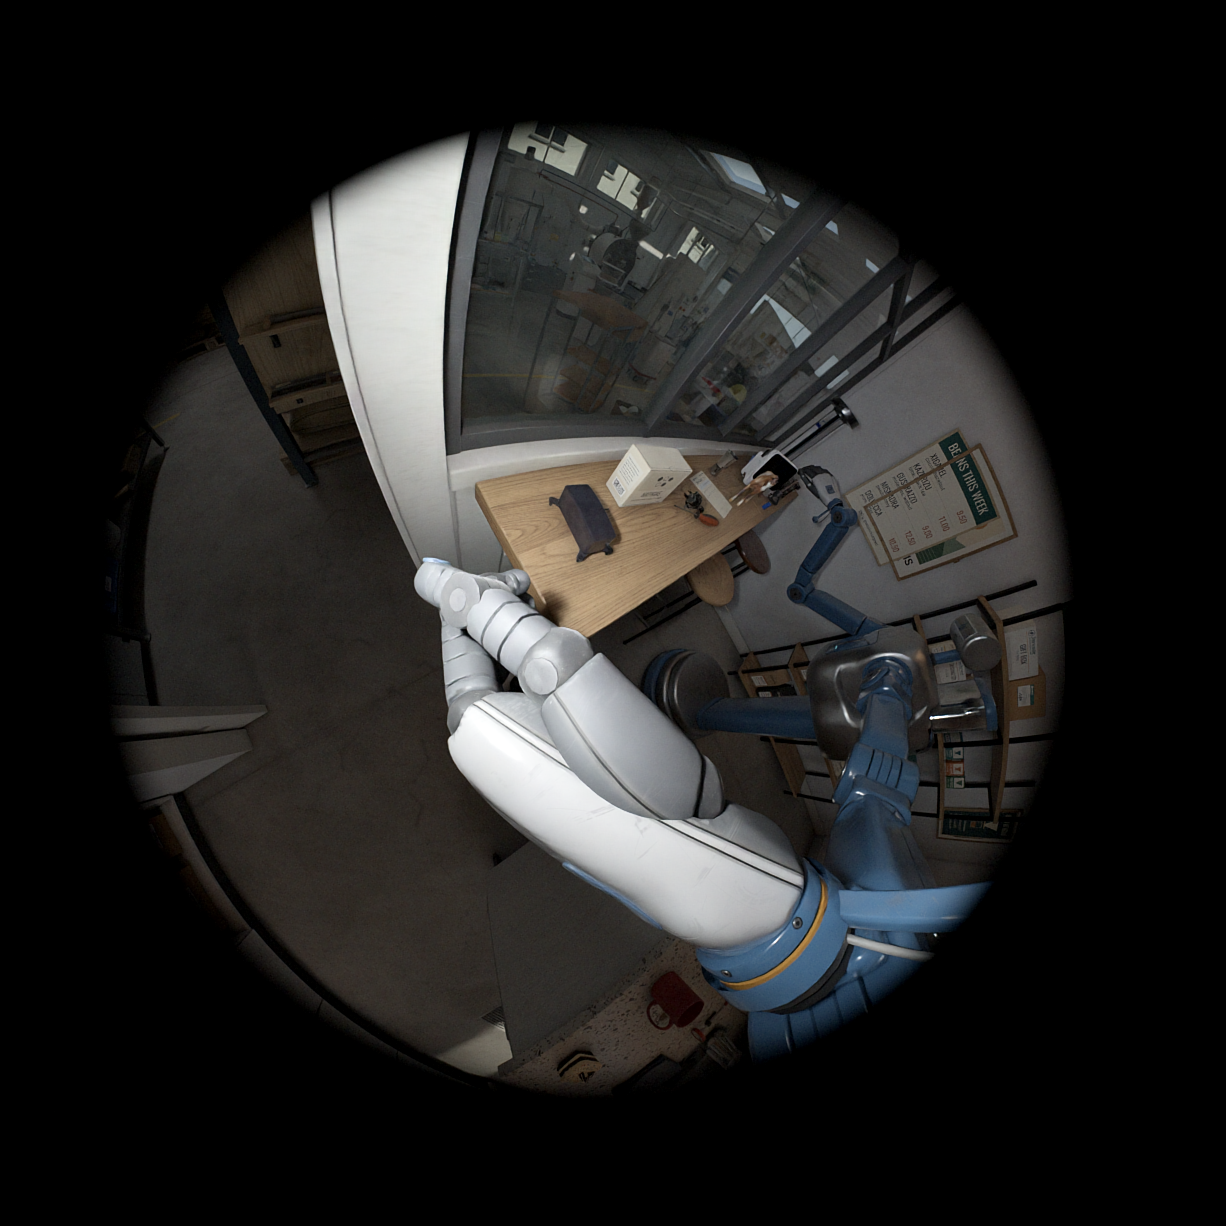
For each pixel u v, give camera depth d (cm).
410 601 112.4
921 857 6.9
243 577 75.4
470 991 54.8
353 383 12.9
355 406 14.6
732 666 193.3
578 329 284.8
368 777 81.5
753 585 169.3
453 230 7.6
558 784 6.1
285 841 53.8
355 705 88.6
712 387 179.6
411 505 30.3
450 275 10.8
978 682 31.4
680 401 357.8
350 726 85.0
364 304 8.5
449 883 78.1
